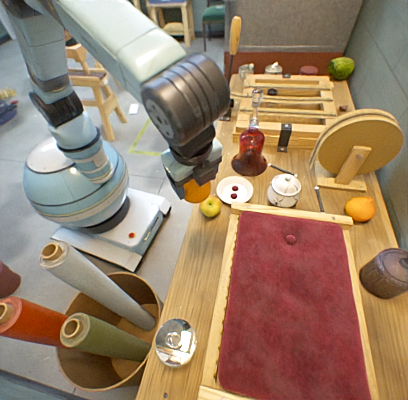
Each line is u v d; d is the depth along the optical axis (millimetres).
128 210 1520
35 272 1532
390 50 838
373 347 503
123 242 1379
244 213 667
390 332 517
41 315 597
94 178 1093
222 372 448
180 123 243
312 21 1211
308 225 622
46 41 531
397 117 744
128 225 1450
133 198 1584
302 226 623
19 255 1620
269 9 1212
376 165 703
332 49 1286
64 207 1097
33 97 787
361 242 651
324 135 685
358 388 415
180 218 1708
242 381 434
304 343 459
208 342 517
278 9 1204
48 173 1048
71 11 287
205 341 533
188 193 482
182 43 3861
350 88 1166
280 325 480
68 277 583
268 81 1117
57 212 1112
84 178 1089
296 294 523
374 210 653
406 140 685
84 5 283
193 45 3769
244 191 790
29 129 2604
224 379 441
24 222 1796
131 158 2164
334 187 763
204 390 442
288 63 1389
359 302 542
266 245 591
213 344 513
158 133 2372
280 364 447
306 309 495
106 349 659
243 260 575
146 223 1449
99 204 1165
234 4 1228
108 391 1121
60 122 862
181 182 388
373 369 466
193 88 241
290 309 495
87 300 986
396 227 679
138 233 1409
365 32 1074
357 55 1132
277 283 534
